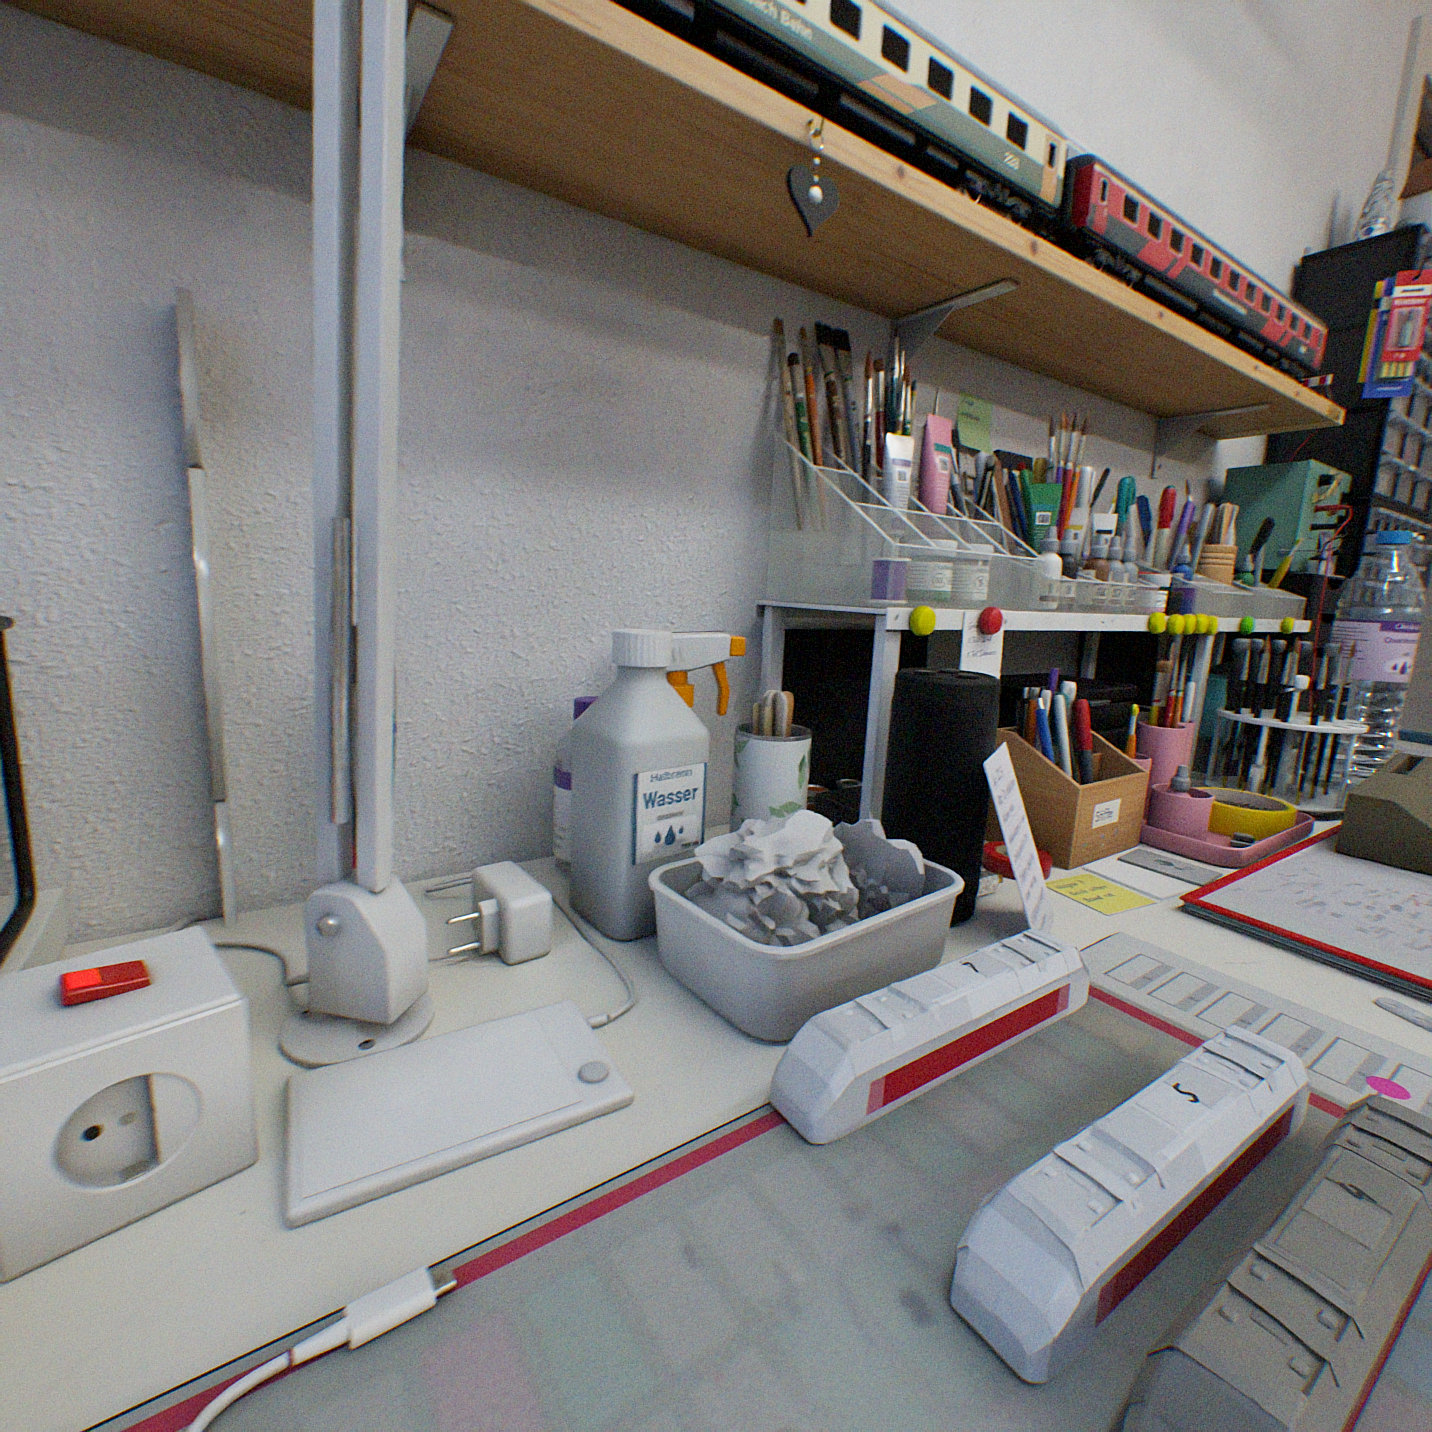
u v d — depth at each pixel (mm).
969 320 710
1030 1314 206
